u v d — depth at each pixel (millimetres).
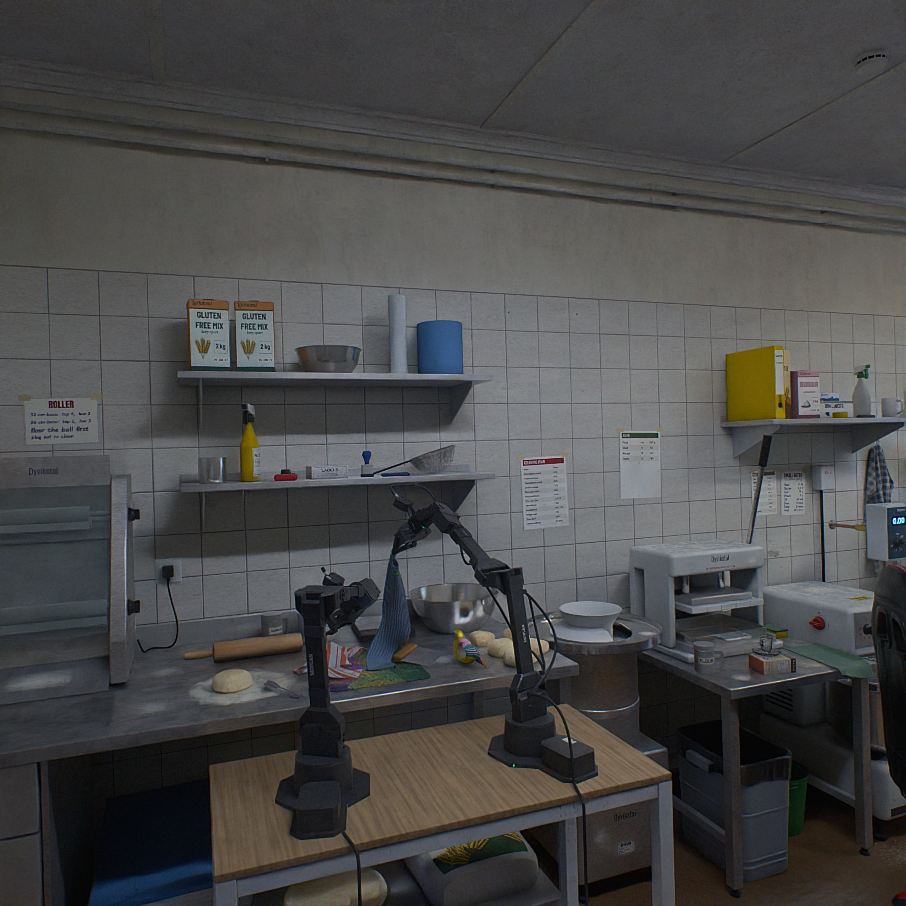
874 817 2836
